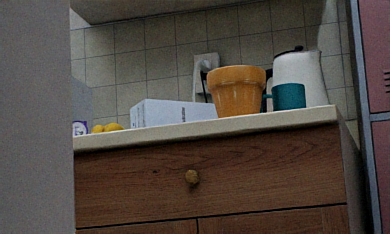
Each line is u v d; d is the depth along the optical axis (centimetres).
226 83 206.8
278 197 196.0
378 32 227.1
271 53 266.0
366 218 240.8
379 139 221.1
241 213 198.6
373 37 227.2
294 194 195.2
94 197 207.4
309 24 264.8
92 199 207.4
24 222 77.8
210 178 201.0
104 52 280.6
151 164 205.5
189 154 203.6
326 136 196.2
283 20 267.2
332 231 191.3
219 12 273.3
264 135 199.9
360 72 226.1
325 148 195.6
